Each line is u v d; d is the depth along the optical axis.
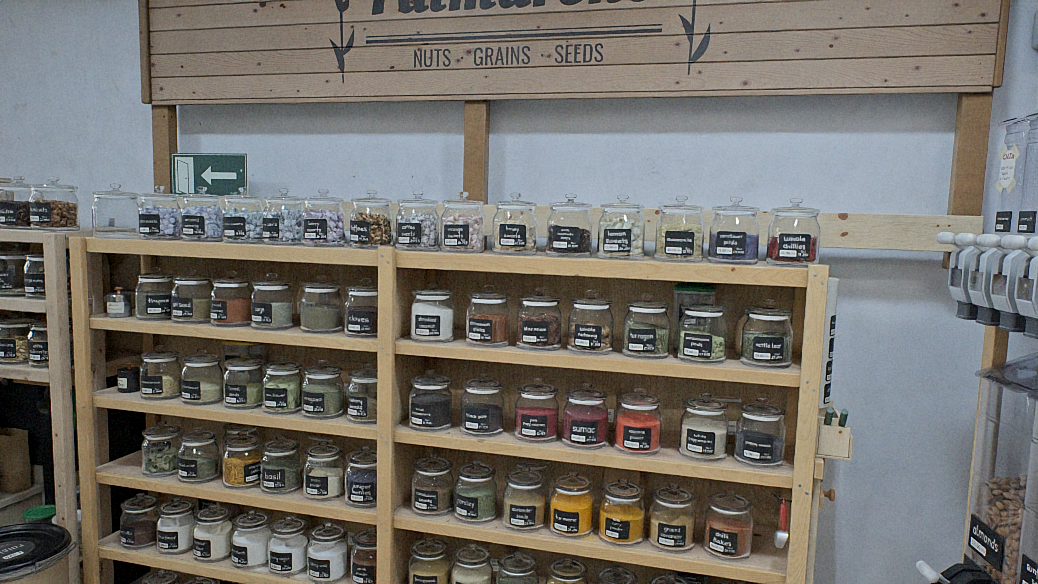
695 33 1.982
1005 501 1.675
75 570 2.472
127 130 2.650
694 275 1.843
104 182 2.701
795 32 1.914
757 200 2.096
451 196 2.343
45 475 2.913
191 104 2.426
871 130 1.999
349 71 2.264
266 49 2.333
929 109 1.956
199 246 2.228
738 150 2.096
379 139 2.390
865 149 2.008
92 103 2.679
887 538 2.096
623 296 2.198
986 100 1.826
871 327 2.050
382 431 2.098
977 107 1.833
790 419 2.076
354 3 2.236
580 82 2.078
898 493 2.076
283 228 2.187
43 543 2.310
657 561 1.945
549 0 2.077
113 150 2.675
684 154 2.137
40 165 2.772
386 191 2.402
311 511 2.219
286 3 2.297
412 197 2.380
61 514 2.429
